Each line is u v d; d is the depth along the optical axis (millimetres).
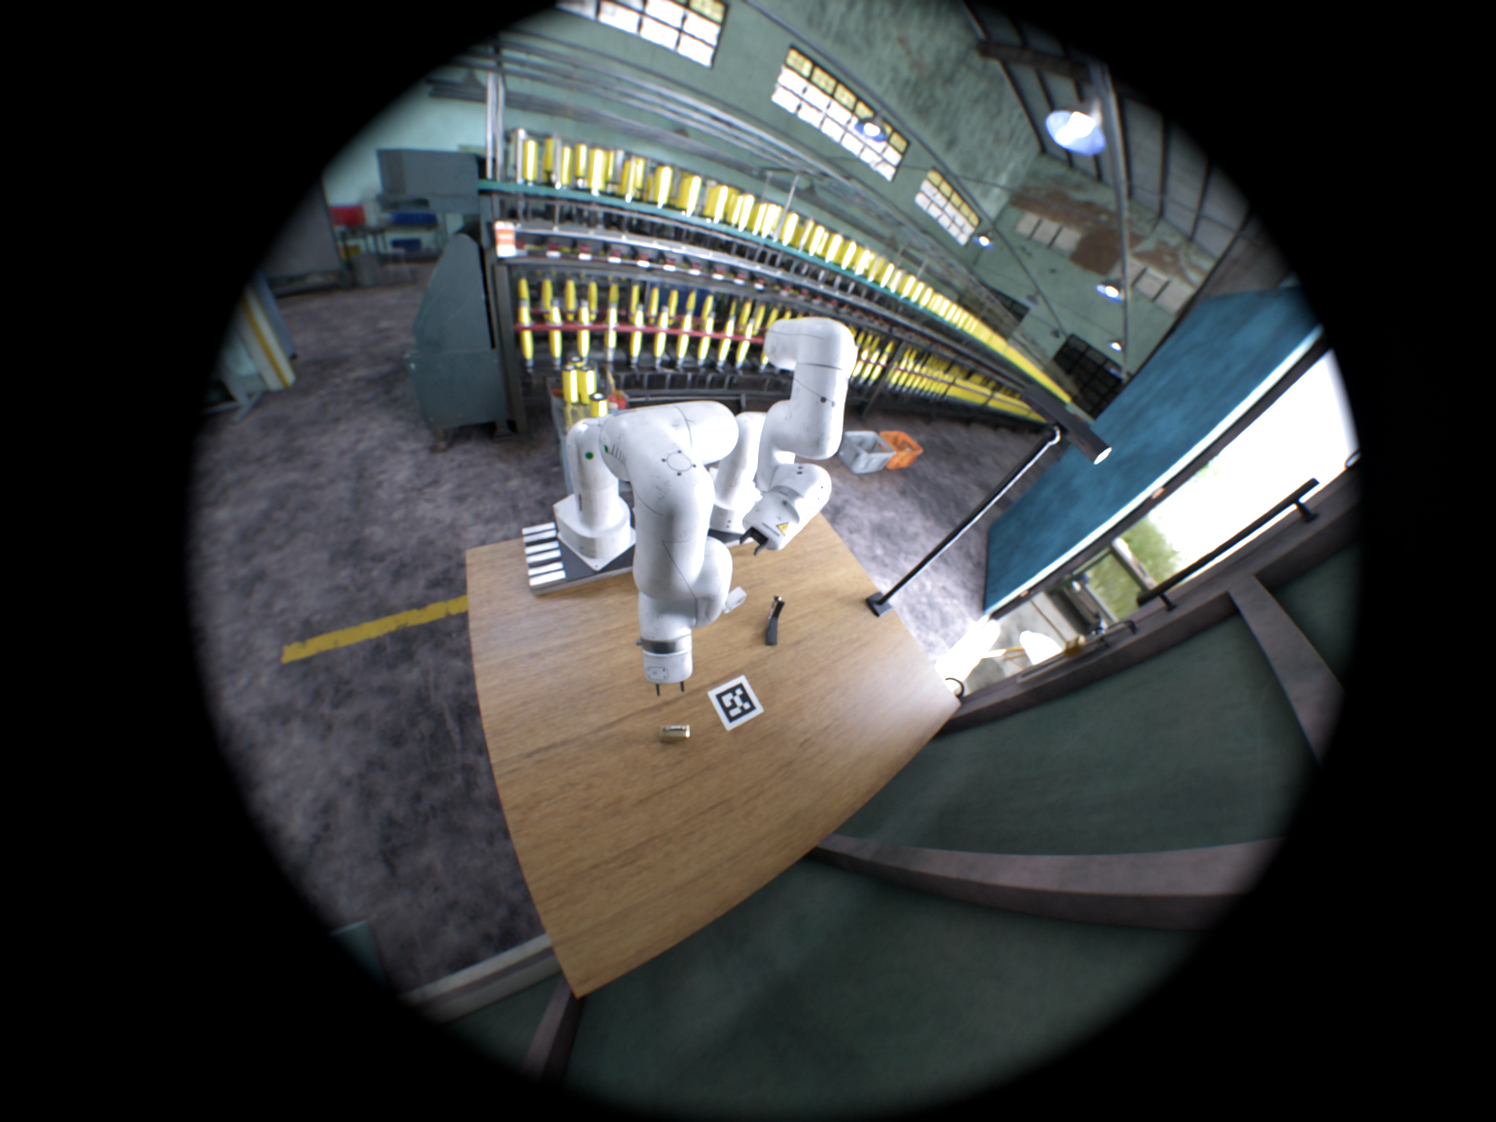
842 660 717
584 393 1416
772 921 485
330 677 766
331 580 944
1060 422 419
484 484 1570
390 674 887
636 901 336
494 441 1764
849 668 709
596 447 452
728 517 745
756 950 412
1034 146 7353
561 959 256
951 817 525
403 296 2679
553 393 1446
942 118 5984
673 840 407
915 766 883
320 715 683
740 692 599
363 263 2362
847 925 385
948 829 494
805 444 457
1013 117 6255
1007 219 9739
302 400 1343
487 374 1473
